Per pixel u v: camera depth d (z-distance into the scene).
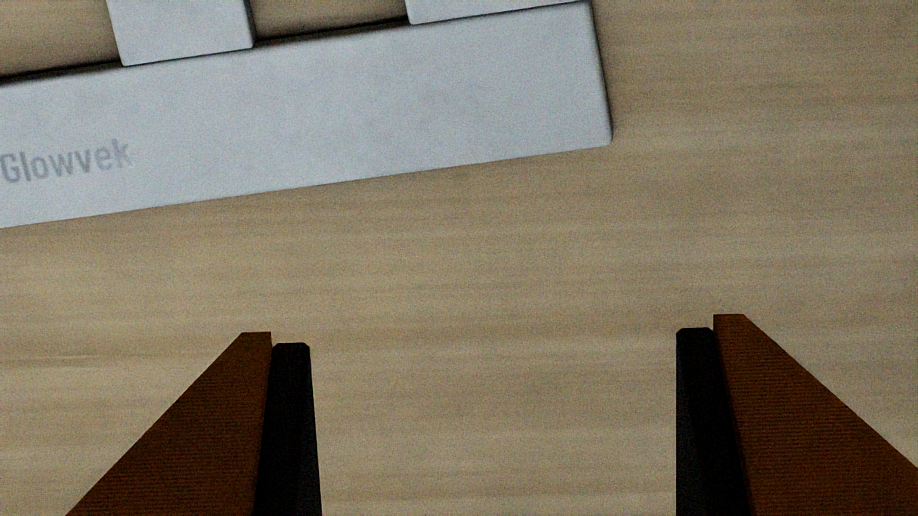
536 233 0.363
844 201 0.357
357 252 0.366
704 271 0.363
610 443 0.376
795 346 0.367
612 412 0.374
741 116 0.353
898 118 0.351
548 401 0.374
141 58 0.352
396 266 0.367
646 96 0.353
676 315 0.366
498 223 0.363
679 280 0.364
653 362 0.370
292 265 0.368
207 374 0.134
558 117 0.351
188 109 0.355
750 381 0.131
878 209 0.357
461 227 0.363
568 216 0.361
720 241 0.361
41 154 0.359
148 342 0.375
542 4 0.344
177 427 0.129
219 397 0.131
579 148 0.353
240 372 0.134
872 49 0.348
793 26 0.347
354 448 0.380
